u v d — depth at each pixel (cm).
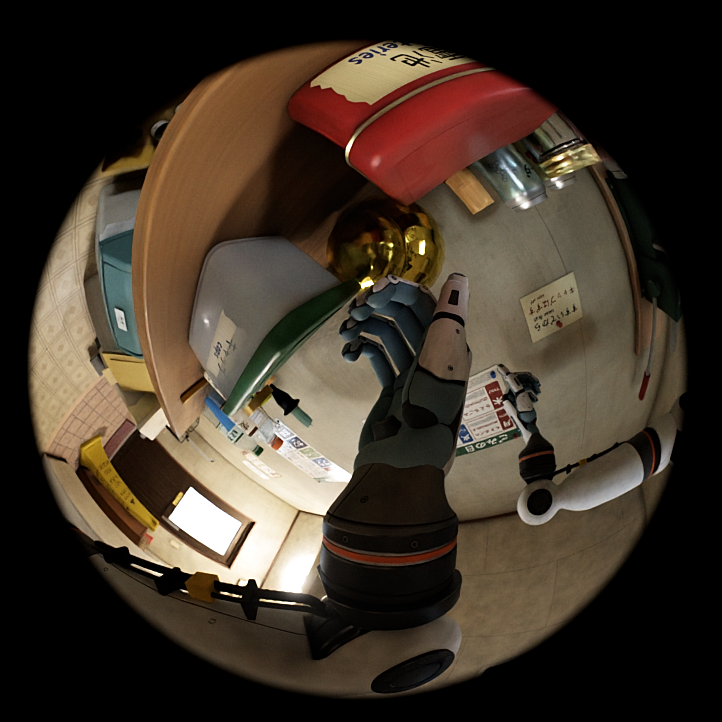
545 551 40.3
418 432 7.5
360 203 16.0
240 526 168.2
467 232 25.3
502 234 23.0
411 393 7.8
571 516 42.7
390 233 14.2
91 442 45.0
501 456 52.2
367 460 9.0
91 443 44.7
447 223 25.6
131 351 29.5
